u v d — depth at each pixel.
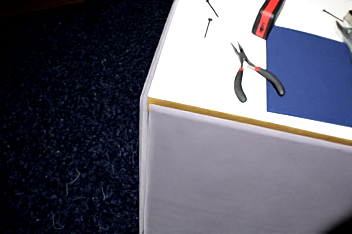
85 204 1.139
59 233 1.064
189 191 0.623
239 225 0.722
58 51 1.572
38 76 1.465
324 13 0.608
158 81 0.453
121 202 1.160
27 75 1.463
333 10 0.621
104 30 1.692
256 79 0.475
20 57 1.527
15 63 1.501
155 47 1.647
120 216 1.129
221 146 0.482
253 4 0.592
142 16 1.789
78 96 1.419
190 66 0.476
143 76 1.523
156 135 0.490
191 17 0.546
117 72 1.523
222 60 0.491
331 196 0.547
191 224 0.770
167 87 0.448
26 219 1.076
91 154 1.260
